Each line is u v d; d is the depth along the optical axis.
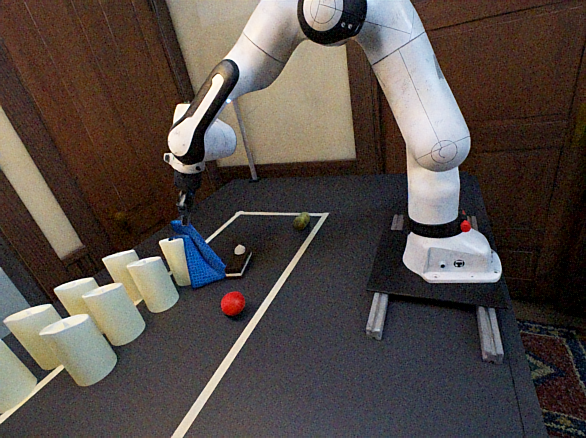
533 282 1.597
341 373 0.590
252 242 1.124
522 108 1.263
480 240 0.700
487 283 0.679
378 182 1.409
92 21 1.249
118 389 0.654
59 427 0.600
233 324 0.764
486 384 0.521
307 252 0.994
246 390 0.596
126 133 1.406
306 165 1.699
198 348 0.715
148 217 1.517
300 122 1.608
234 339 0.719
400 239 0.898
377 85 1.408
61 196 1.141
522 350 0.566
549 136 1.271
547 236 1.462
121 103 1.373
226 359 0.671
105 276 1.104
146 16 1.482
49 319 0.722
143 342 0.767
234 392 0.597
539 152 1.317
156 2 1.510
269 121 1.676
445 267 0.714
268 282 0.891
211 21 1.532
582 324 1.477
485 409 0.487
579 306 1.487
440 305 0.694
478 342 0.594
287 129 1.657
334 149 1.607
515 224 1.499
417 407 0.509
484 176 1.445
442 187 0.650
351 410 0.525
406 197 1.217
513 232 1.514
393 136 1.516
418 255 0.732
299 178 1.671
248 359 0.660
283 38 0.591
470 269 0.701
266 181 1.732
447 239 0.689
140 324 0.800
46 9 1.104
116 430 0.572
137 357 0.726
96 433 0.575
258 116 1.688
